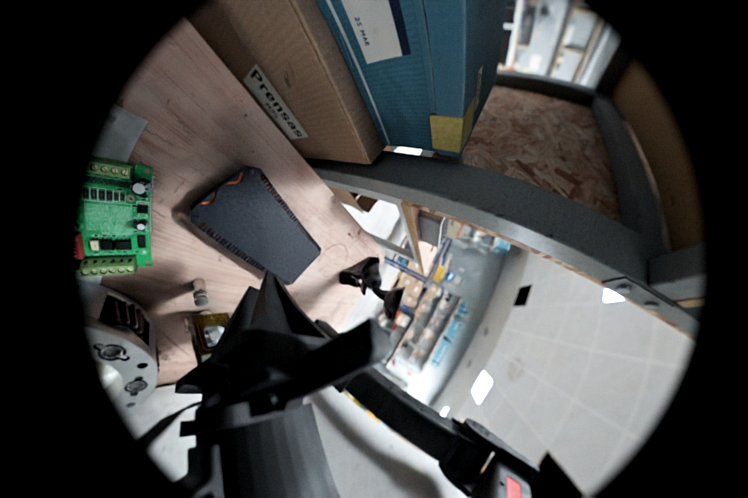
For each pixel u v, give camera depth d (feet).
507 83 0.795
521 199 0.392
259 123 0.314
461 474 0.374
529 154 0.550
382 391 0.637
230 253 0.398
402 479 0.386
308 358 0.180
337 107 0.354
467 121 0.343
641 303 0.228
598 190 0.402
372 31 0.184
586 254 0.290
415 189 0.510
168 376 0.252
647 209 0.243
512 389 5.831
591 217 0.308
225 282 0.407
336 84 0.291
